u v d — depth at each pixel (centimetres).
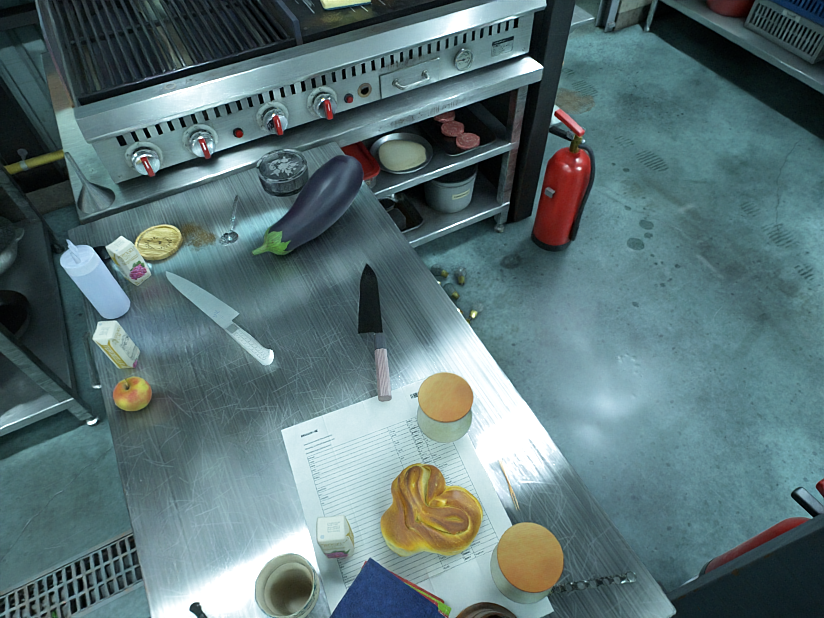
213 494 89.5
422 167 175.9
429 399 87.3
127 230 125.7
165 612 79.4
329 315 110.4
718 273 205.6
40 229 201.8
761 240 215.1
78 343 192.1
